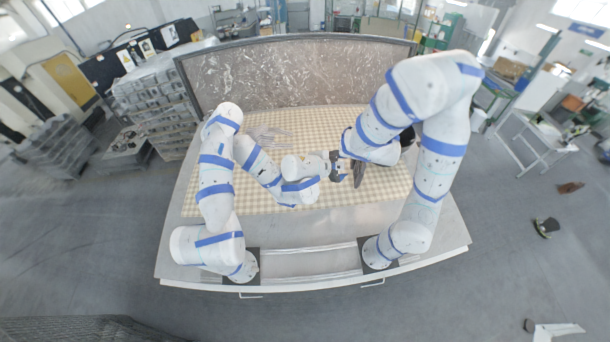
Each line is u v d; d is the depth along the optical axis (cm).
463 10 430.9
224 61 108.9
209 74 114.5
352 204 95.7
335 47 109.8
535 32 469.9
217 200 44.9
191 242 40.2
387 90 31.2
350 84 135.3
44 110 203.1
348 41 106.3
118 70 203.9
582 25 292.1
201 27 665.1
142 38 179.0
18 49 124.0
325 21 491.7
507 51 646.4
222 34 693.4
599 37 256.4
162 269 73.0
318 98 144.6
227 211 46.0
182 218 91.2
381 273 74.1
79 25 457.4
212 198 44.5
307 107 148.3
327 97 144.4
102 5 437.5
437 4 537.7
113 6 458.7
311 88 136.4
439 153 30.5
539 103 184.7
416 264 74.7
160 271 72.2
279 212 94.0
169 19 590.8
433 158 33.1
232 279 69.8
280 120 138.4
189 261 40.1
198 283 71.2
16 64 131.2
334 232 87.1
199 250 39.8
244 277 68.6
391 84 26.5
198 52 96.3
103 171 213.2
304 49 110.0
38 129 210.8
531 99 180.7
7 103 138.4
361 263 75.1
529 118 181.1
